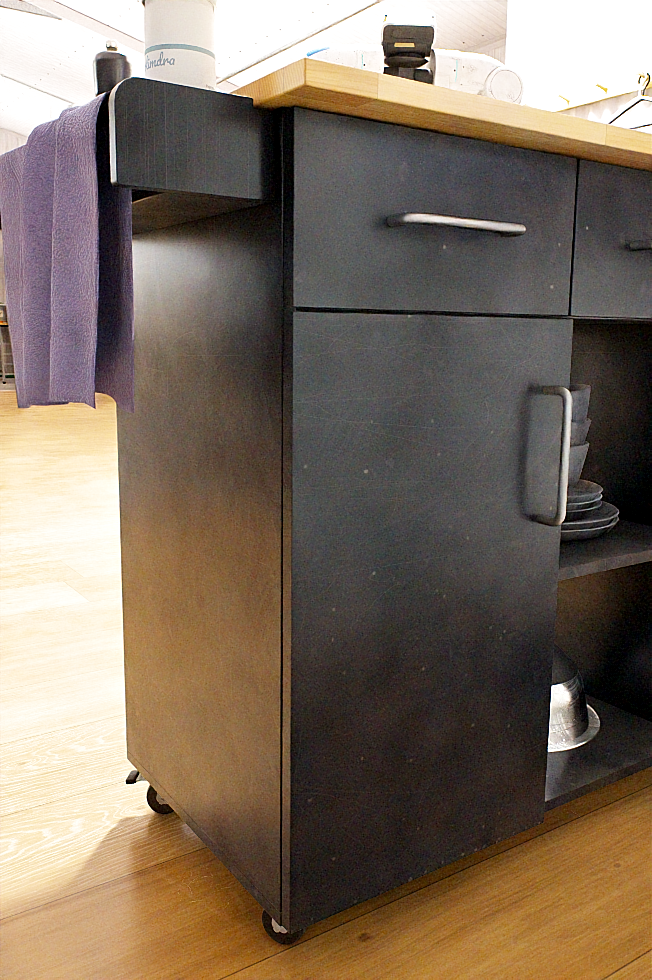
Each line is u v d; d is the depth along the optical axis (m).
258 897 0.938
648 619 1.344
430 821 0.980
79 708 1.597
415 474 0.890
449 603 0.945
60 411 7.543
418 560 0.910
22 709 1.590
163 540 1.070
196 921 1.022
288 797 0.865
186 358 0.971
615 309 1.028
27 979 0.928
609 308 1.021
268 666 0.874
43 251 0.839
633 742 1.289
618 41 3.454
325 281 0.794
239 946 0.981
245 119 0.759
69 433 5.917
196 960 0.959
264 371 0.829
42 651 1.879
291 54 8.326
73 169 0.764
